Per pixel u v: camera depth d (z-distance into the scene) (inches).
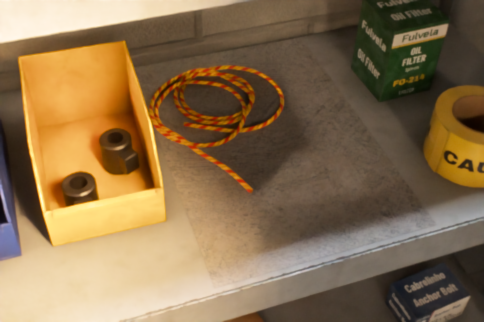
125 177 33.91
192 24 40.69
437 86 40.36
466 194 33.89
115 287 29.25
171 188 33.65
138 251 30.72
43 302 28.60
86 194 30.48
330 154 35.73
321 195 33.54
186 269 30.05
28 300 28.66
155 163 30.49
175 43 41.21
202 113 37.92
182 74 40.04
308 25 43.93
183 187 33.69
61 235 30.45
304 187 33.91
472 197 33.74
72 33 38.24
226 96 39.09
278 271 30.11
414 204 33.26
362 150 36.03
